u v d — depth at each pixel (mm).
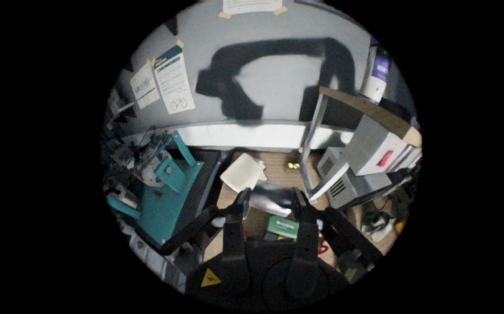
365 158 96
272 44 184
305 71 233
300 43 169
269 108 343
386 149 69
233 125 343
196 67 225
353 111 291
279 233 190
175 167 277
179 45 147
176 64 198
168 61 178
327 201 275
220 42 174
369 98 94
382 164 83
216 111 357
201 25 115
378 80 64
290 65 227
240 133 367
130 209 126
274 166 414
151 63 155
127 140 436
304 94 290
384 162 81
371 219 157
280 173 385
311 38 149
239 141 396
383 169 102
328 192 282
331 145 373
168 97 290
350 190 182
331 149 294
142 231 127
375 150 78
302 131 341
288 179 361
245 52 205
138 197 214
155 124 390
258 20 125
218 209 69
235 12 100
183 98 305
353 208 230
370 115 81
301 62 214
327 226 53
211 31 140
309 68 223
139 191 238
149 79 202
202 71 240
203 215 59
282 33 154
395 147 62
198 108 344
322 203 273
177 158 449
